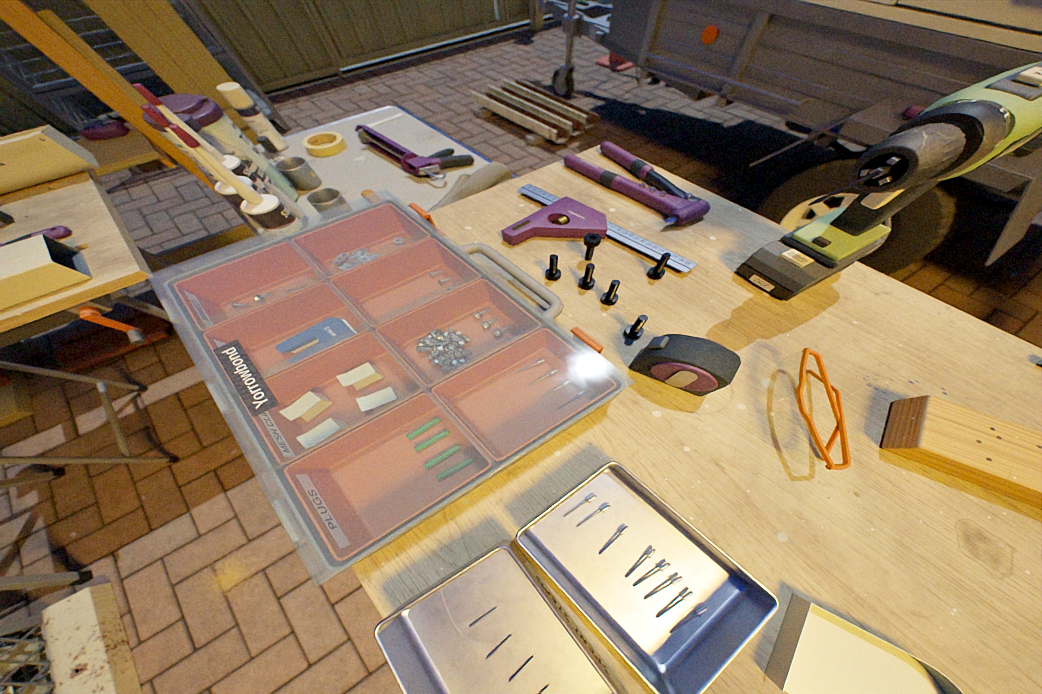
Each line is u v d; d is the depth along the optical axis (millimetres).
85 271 542
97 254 562
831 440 290
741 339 365
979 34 821
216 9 2023
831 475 294
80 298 529
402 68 2656
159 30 997
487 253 393
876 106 972
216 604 934
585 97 2365
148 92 408
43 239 513
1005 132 202
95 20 1827
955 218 992
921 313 378
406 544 274
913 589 252
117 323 573
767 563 262
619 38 1669
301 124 2249
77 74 929
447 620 245
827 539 269
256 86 1957
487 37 2966
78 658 826
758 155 1963
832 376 341
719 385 284
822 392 333
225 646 889
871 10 909
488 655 234
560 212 446
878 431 312
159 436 1183
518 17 2912
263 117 812
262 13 2133
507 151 2037
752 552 266
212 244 1456
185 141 361
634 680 230
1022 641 236
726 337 367
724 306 388
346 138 908
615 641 218
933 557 262
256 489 1086
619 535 267
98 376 1309
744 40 1159
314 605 929
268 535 1019
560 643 238
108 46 1923
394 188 792
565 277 416
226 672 863
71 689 795
